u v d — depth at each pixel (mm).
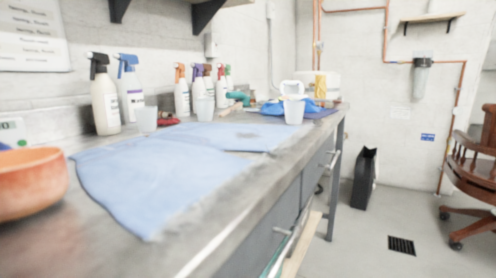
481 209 1417
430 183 2010
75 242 222
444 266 1233
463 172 1288
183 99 905
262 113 927
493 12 1594
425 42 1803
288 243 360
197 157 449
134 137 624
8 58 515
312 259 1335
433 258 1287
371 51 2014
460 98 1775
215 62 1231
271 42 1750
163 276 184
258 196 316
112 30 724
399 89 1974
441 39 1749
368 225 1618
